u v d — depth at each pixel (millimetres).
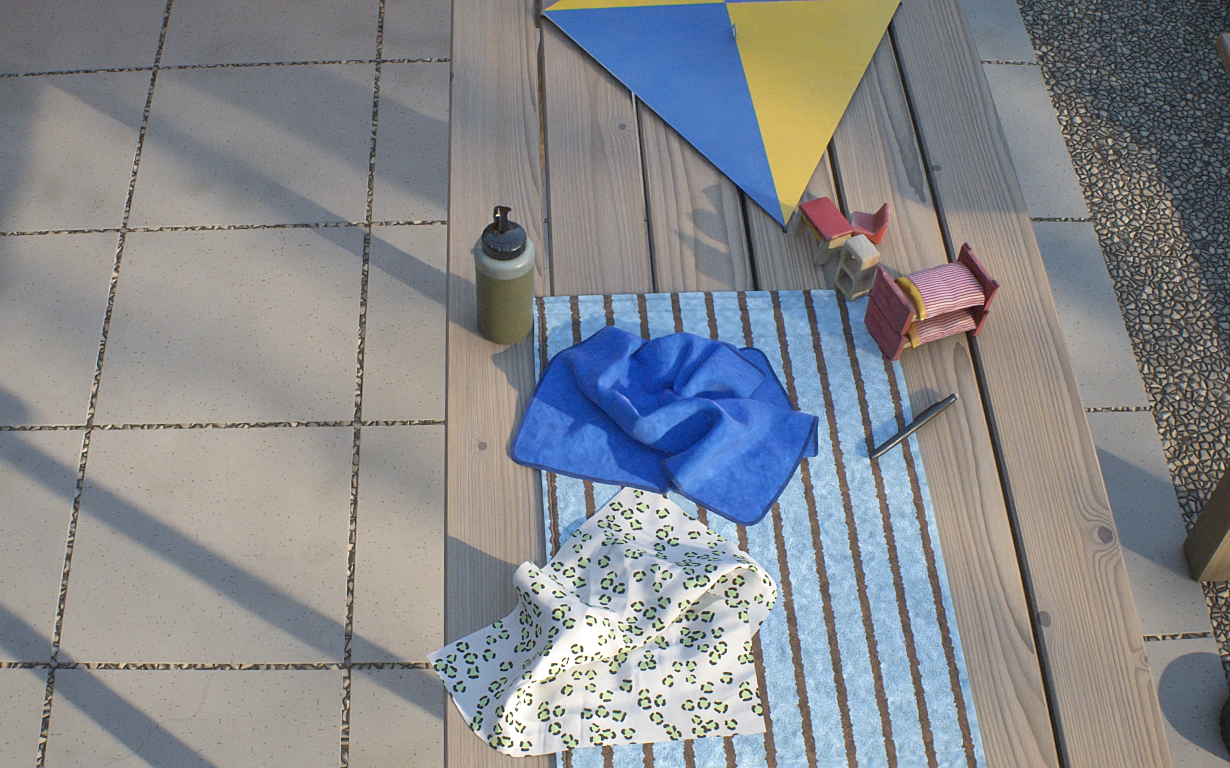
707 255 1939
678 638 1615
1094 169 3144
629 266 1925
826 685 1590
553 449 1753
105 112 3173
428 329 2847
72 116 3166
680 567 1633
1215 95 3302
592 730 1552
